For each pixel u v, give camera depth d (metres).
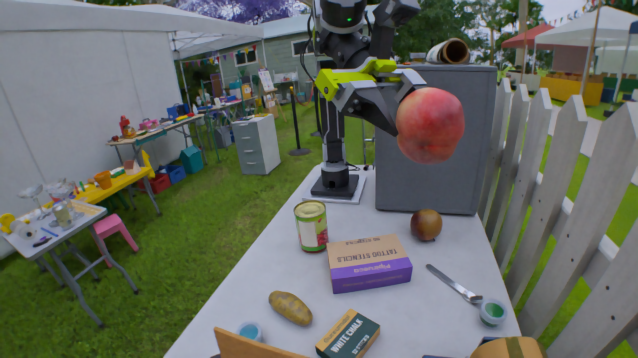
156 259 1.627
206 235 1.899
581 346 0.257
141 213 2.266
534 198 0.485
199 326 0.410
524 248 0.482
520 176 0.531
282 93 9.020
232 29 4.536
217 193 2.533
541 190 0.431
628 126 0.218
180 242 1.830
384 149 0.629
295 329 0.401
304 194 0.836
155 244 1.796
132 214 2.290
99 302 1.249
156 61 3.049
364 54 0.308
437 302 0.413
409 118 0.260
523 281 0.472
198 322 0.418
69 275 0.952
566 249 0.333
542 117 0.427
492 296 0.398
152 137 2.433
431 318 0.385
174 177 2.938
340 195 0.797
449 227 0.607
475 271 0.461
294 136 4.364
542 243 0.421
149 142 3.106
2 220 0.914
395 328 0.380
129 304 1.255
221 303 0.461
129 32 2.576
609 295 0.229
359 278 0.451
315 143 3.758
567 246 0.331
